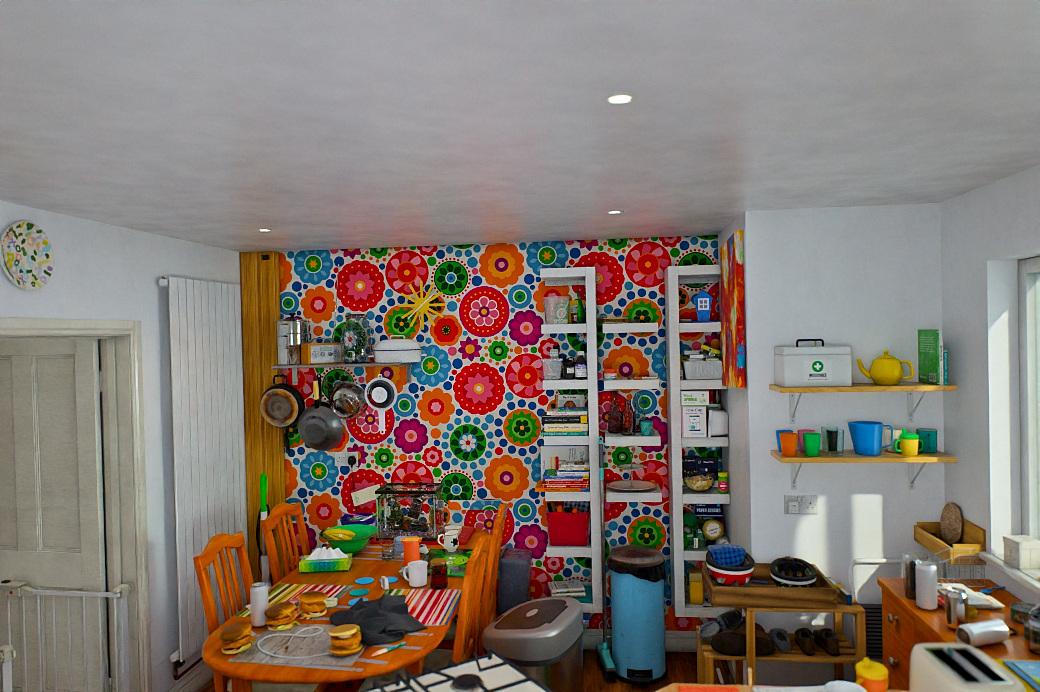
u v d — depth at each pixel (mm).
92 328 3181
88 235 3194
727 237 3877
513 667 2075
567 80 1571
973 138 2146
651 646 3875
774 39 1373
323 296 4491
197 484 3843
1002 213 2762
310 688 2980
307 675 2439
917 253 3288
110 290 3328
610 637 4307
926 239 3283
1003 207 2754
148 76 1489
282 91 1598
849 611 3011
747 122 1924
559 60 1454
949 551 2957
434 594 3172
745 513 3527
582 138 2045
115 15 1208
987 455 2910
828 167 2492
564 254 4317
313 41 1333
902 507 3314
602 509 4006
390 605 2943
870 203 3250
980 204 2922
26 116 1732
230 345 4209
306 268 4500
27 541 3507
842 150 2255
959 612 2386
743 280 3416
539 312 4340
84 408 3436
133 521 3457
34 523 3498
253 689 2995
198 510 3847
